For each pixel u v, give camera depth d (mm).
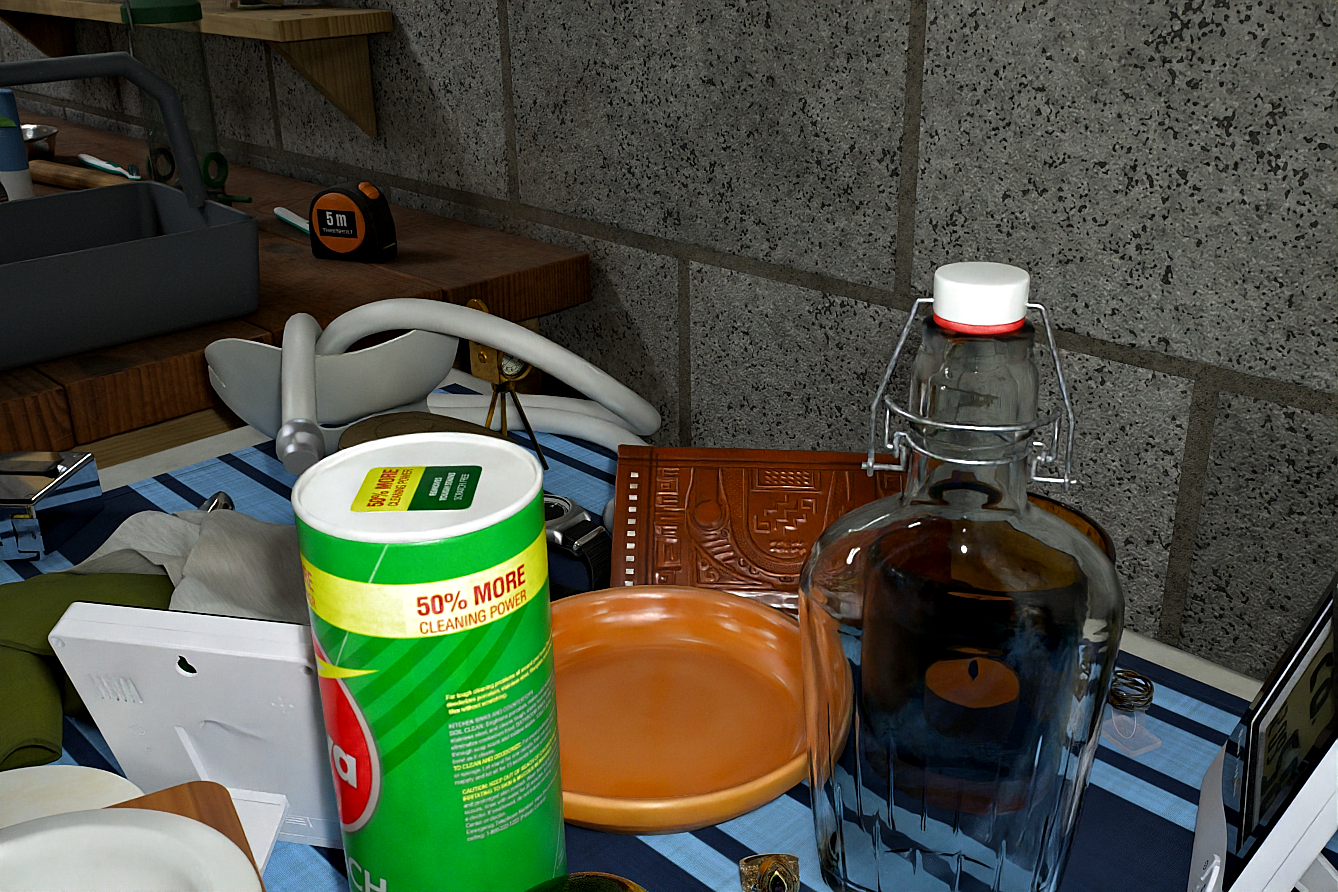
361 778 351
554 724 372
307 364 641
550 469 792
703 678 559
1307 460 749
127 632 421
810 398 1022
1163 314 788
